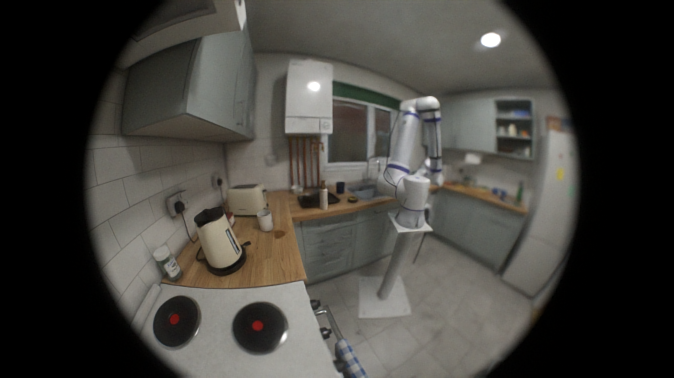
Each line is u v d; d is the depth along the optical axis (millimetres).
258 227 658
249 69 681
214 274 304
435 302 729
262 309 235
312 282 1132
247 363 85
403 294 913
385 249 1324
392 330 598
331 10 498
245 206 738
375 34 728
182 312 120
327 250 1020
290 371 94
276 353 130
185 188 463
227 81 406
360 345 519
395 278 815
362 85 1388
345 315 794
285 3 390
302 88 912
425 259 1312
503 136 777
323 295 1004
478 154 1163
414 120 750
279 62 997
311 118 1002
